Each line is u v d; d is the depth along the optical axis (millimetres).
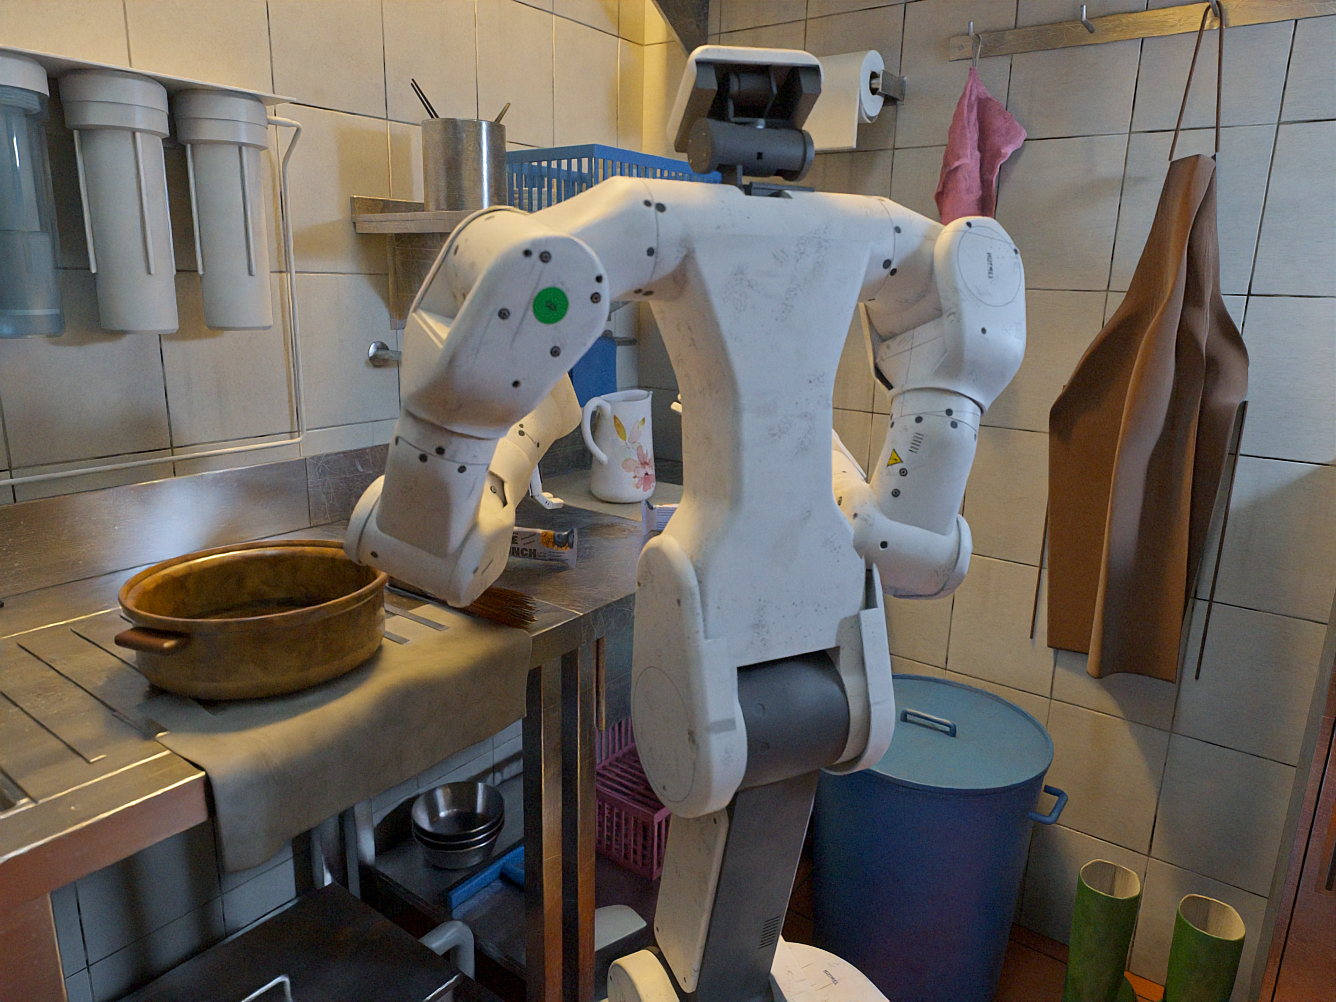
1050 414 1580
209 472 1338
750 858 892
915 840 1447
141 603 935
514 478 931
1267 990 1241
